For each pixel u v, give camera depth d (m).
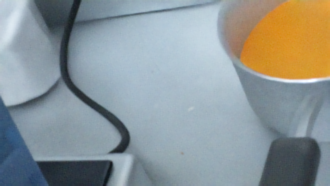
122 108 0.501
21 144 0.075
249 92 0.419
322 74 0.420
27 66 0.522
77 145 0.491
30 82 0.531
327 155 0.408
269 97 0.399
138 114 0.491
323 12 0.458
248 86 0.413
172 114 0.479
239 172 0.423
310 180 0.310
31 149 0.506
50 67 0.539
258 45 0.458
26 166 0.074
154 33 0.549
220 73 0.490
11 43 0.503
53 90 0.545
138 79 0.517
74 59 0.563
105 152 0.477
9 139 0.074
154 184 0.441
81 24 0.594
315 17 0.457
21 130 0.525
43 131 0.515
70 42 0.581
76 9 0.515
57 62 0.546
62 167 0.385
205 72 0.496
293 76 0.427
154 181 0.443
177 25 0.545
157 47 0.535
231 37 0.440
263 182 0.314
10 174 0.070
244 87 0.424
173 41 0.533
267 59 0.446
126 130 0.463
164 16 0.560
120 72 0.530
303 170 0.312
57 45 0.553
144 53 0.536
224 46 0.411
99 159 0.386
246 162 0.427
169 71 0.511
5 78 0.524
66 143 0.497
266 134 0.437
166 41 0.536
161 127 0.474
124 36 0.560
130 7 0.570
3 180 0.068
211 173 0.431
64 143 0.498
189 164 0.442
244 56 0.455
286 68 0.434
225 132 0.450
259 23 0.472
